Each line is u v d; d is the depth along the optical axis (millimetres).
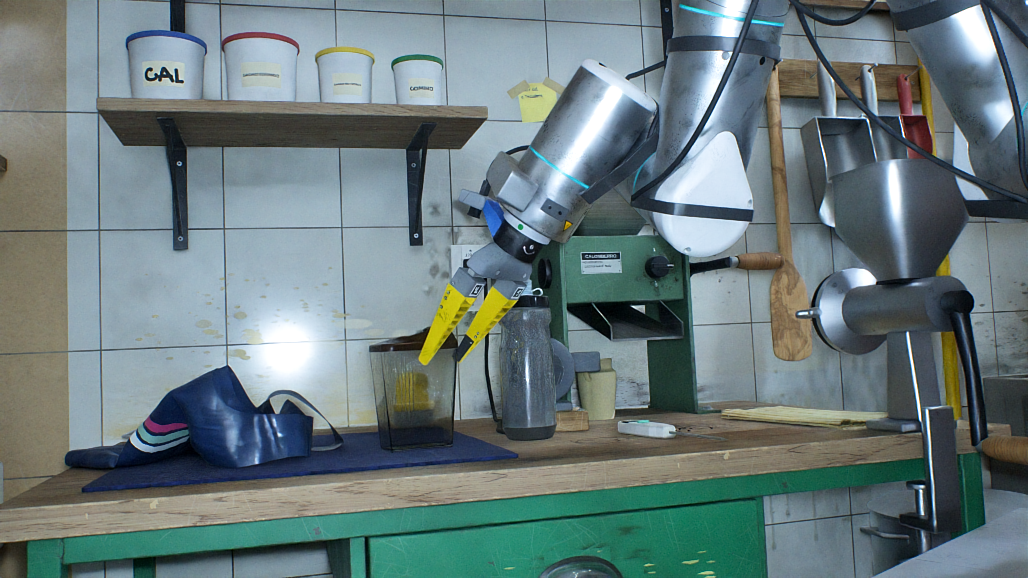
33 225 1408
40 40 1433
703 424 1244
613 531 936
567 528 923
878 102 1851
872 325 1084
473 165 1608
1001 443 907
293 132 1410
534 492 890
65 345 1405
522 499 912
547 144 954
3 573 1354
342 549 1000
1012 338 1891
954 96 805
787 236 1685
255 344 1482
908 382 1034
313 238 1522
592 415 1399
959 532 1062
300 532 852
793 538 1713
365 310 1535
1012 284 1903
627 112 930
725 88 830
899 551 1419
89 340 1415
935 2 770
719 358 1704
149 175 1461
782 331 1665
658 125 933
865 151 1706
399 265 1557
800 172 1786
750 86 834
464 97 1614
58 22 1443
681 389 1470
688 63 837
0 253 1392
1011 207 800
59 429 1393
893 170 1003
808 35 860
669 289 1443
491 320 1076
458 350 1096
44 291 1404
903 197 999
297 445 970
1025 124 760
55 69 1436
